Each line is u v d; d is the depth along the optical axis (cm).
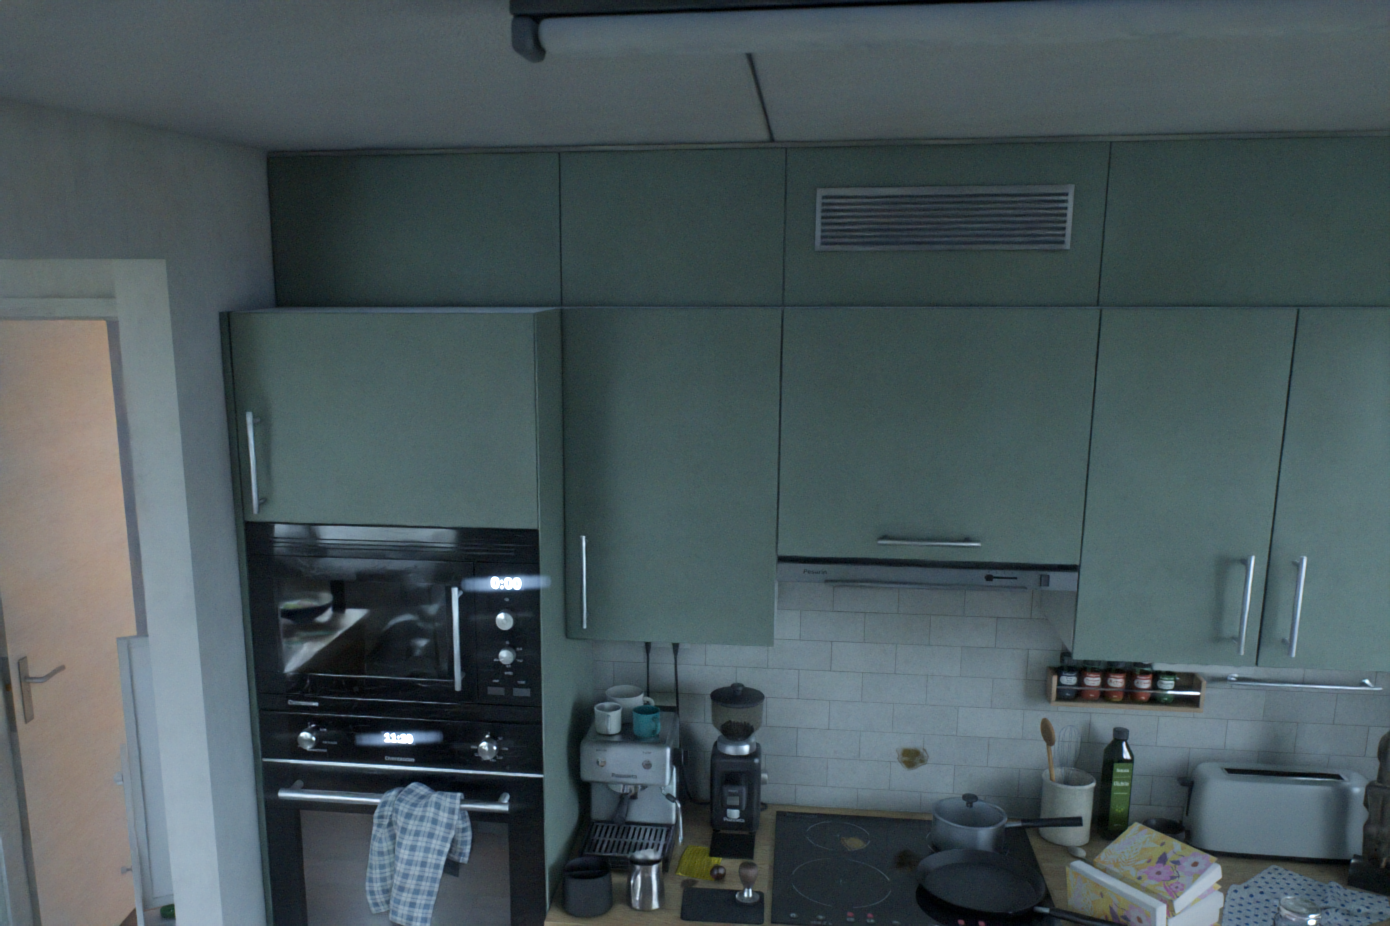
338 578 239.3
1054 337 230.9
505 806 238.3
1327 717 272.5
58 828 370.5
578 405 247.7
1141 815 283.9
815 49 105.4
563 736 260.0
